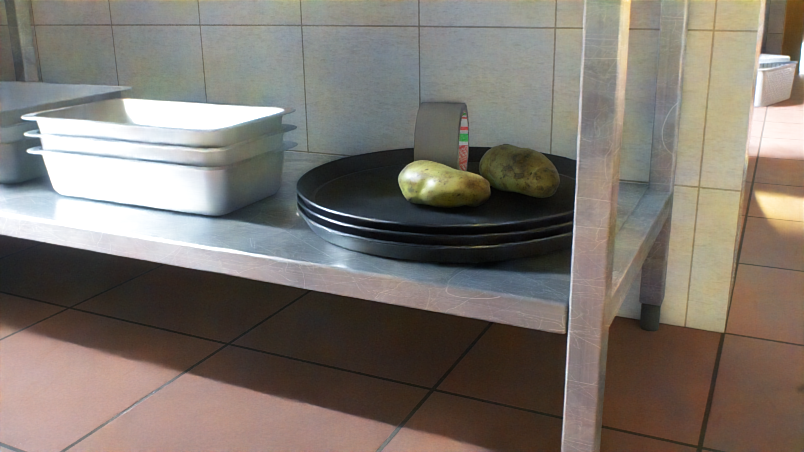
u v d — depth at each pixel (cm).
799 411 85.8
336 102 121.8
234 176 90.9
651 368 96.2
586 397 67.3
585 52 59.3
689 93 98.8
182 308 116.7
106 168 95.5
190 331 108.8
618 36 58.0
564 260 75.9
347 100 120.8
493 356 100.1
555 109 107.0
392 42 114.8
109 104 110.7
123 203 97.3
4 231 96.0
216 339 106.3
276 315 113.7
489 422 85.1
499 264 75.1
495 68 109.1
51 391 93.0
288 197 100.0
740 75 95.6
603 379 68.2
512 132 110.6
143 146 89.9
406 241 75.0
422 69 113.9
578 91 104.9
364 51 117.2
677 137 98.8
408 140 118.1
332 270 75.5
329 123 123.4
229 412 88.0
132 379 95.7
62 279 129.0
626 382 93.0
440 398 90.3
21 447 81.6
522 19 105.5
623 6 57.3
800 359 97.5
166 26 132.3
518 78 108.0
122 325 111.1
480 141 113.1
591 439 68.2
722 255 102.5
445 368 97.3
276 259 78.2
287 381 94.7
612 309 68.1
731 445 79.9
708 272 103.9
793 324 107.4
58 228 91.3
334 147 124.2
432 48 112.4
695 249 103.9
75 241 90.6
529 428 83.8
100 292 123.2
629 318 110.5
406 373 96.2
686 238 104.0
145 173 92.8
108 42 139.0
